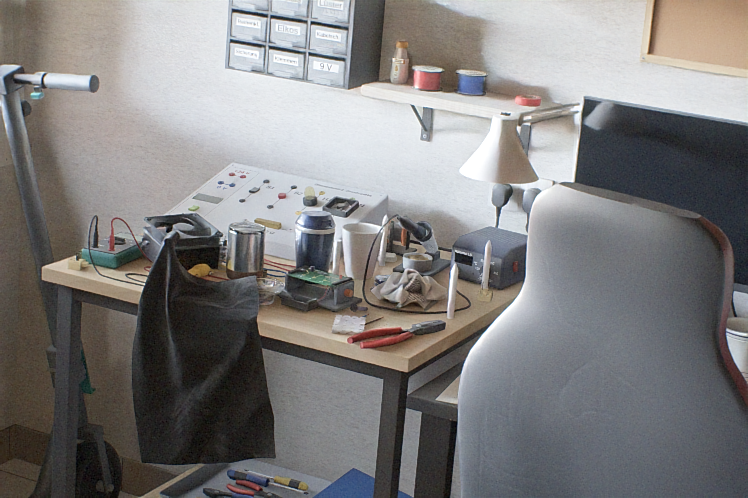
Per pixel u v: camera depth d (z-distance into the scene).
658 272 2.066
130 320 4.126
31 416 4.339
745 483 2.066
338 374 3.877
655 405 2.114
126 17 3.951
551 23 3.463
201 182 3.946
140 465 4.192
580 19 3.432
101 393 4.215
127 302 3.251
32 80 3.539
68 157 4.114
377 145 3.709
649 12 3.347
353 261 3.368
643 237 2.068
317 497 3.627
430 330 3.091
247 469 3.915
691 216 2.039
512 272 3.408
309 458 3.962
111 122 4.032
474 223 3.637
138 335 3.203
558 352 2.193
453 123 3.612
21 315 4.286
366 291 3.312
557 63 3.474
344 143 3.747
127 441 4.208
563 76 3.474
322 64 3.568
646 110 3.225
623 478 2.172
